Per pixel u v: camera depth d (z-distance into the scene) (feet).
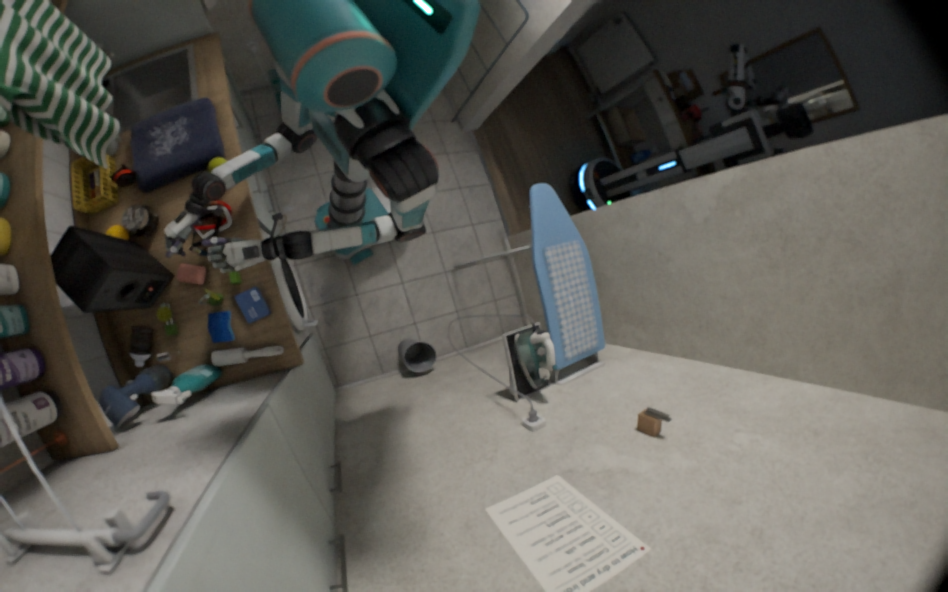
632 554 1.018
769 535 0.609
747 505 0.855
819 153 0.766
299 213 5.432
